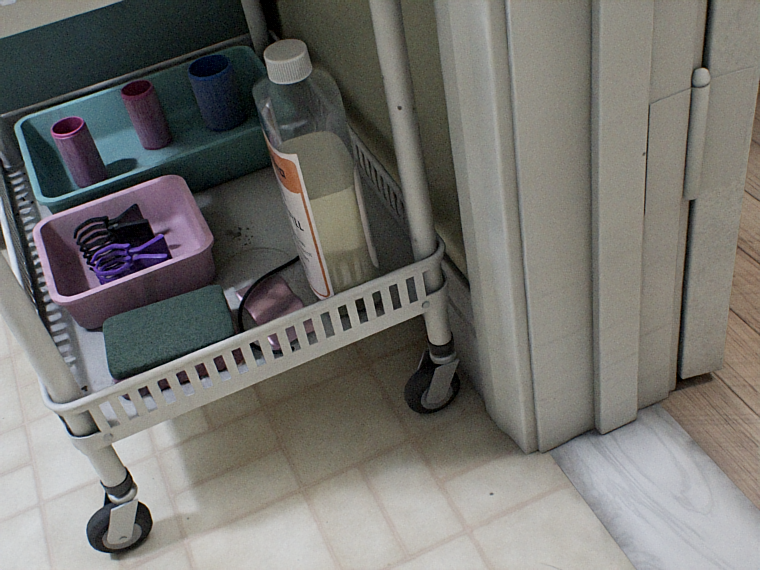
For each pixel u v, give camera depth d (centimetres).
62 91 103.0
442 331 78.4
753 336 85.6
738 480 75.5
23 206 94.4
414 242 72.1
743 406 80.4
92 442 70.2
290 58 63.6
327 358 91.8
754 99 63.9
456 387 83.4
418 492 79.2
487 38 54.2
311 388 89.3
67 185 95.4
